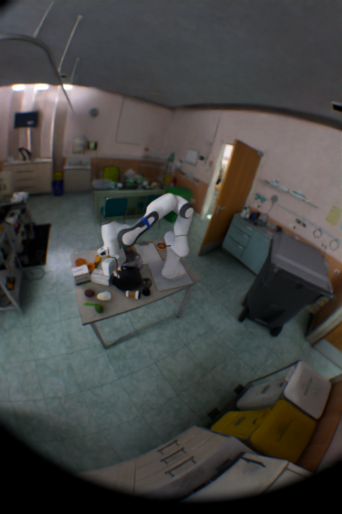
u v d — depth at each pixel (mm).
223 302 2018
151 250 1541
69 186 3577
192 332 1511
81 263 1071
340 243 1817
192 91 2472
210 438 284
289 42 576
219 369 1133
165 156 5469
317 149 1962
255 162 2721
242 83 1633
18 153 2382
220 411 659
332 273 1901
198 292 2099
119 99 3587
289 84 1190
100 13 427
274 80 1253
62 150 3265
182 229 1080
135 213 3356
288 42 581
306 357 1214
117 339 1191
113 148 4306
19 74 885
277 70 1035
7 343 480
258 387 761
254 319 1665
